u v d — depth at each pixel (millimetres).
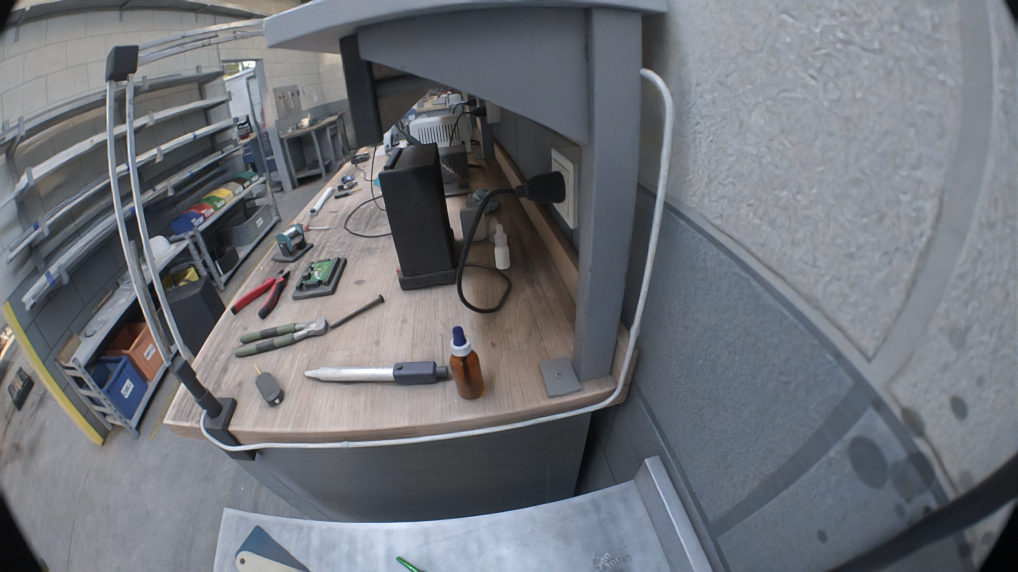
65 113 565
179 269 1251
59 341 664
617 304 331
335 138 5300
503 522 314
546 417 370
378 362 433
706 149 201
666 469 301
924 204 61
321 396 381
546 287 555
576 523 305
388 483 486
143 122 1314
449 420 355
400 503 542
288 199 4151
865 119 82
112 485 634
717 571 187
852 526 76
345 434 344
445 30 192
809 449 126
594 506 321
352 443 342
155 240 1571
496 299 537
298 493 491
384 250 702
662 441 313
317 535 281
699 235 229
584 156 268
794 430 139
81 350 757
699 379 244
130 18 967
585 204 286
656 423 327
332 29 165
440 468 474
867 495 75
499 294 548
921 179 60
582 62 218
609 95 224
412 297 555
